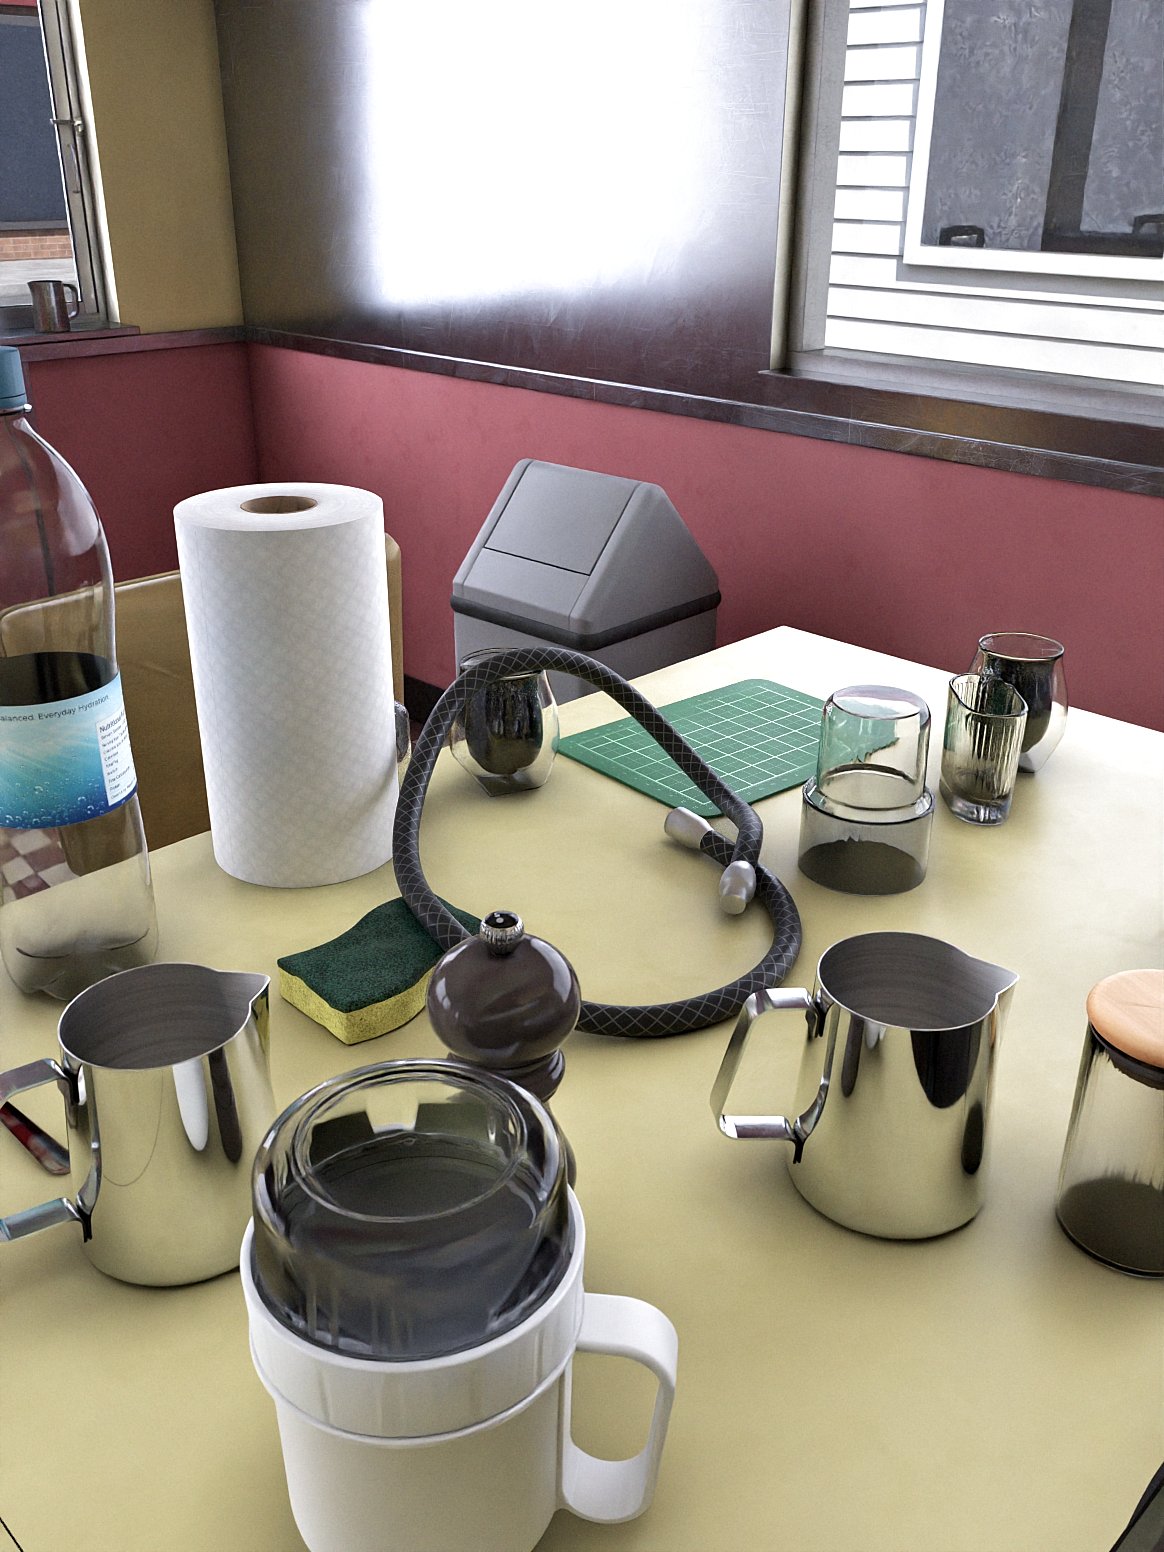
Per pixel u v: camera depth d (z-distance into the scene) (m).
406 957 0.747
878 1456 0.494
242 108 3.374
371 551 0.820
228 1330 0.544
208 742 0.854
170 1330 0.544
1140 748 1.083
